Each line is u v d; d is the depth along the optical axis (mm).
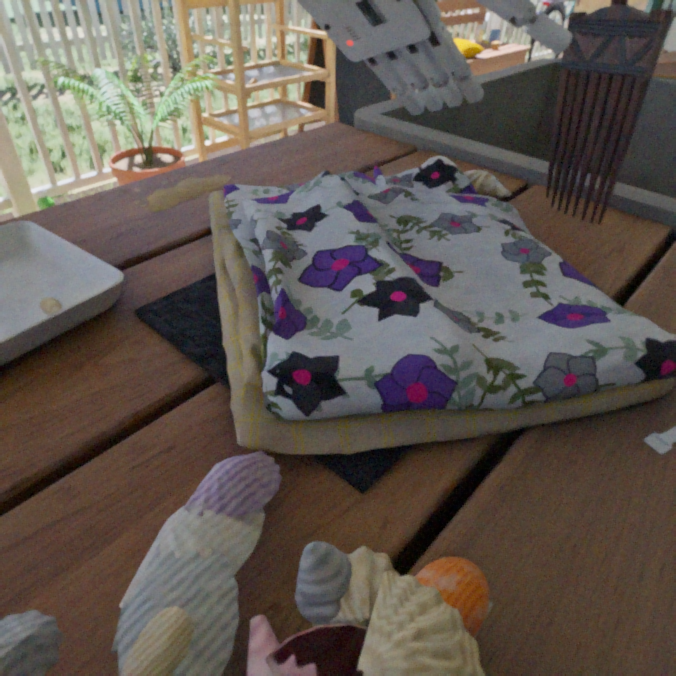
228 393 285
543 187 535
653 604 201
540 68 995
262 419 245
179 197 482
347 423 251
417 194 452
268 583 203
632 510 235
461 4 3813
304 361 245
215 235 411
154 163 2215
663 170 984
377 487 240
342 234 364
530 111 1042
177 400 288
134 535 217
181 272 382
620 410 285
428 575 170
